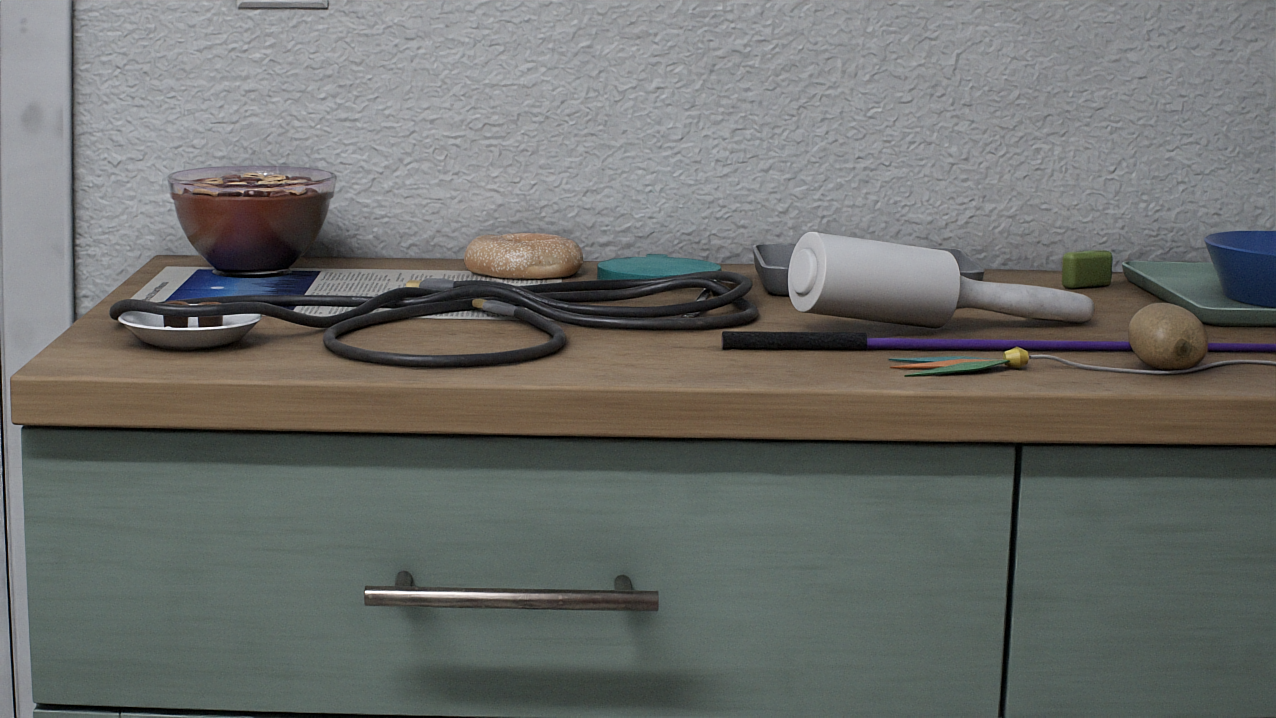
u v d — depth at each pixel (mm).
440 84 1824
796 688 1418
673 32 1820
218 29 1813
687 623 1409
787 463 1392
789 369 1427
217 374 1376
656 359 1450
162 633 1405
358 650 1409
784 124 1835
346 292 1671
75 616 1402
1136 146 1842
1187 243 1858
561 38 1819
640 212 1846
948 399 1371
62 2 1794
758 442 1390
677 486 1394
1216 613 1415
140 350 1444
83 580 1398
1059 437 1376
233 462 1386
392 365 1414
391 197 1840
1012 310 1578
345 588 1402
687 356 1462
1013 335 1559
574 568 1402
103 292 1849
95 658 1407
